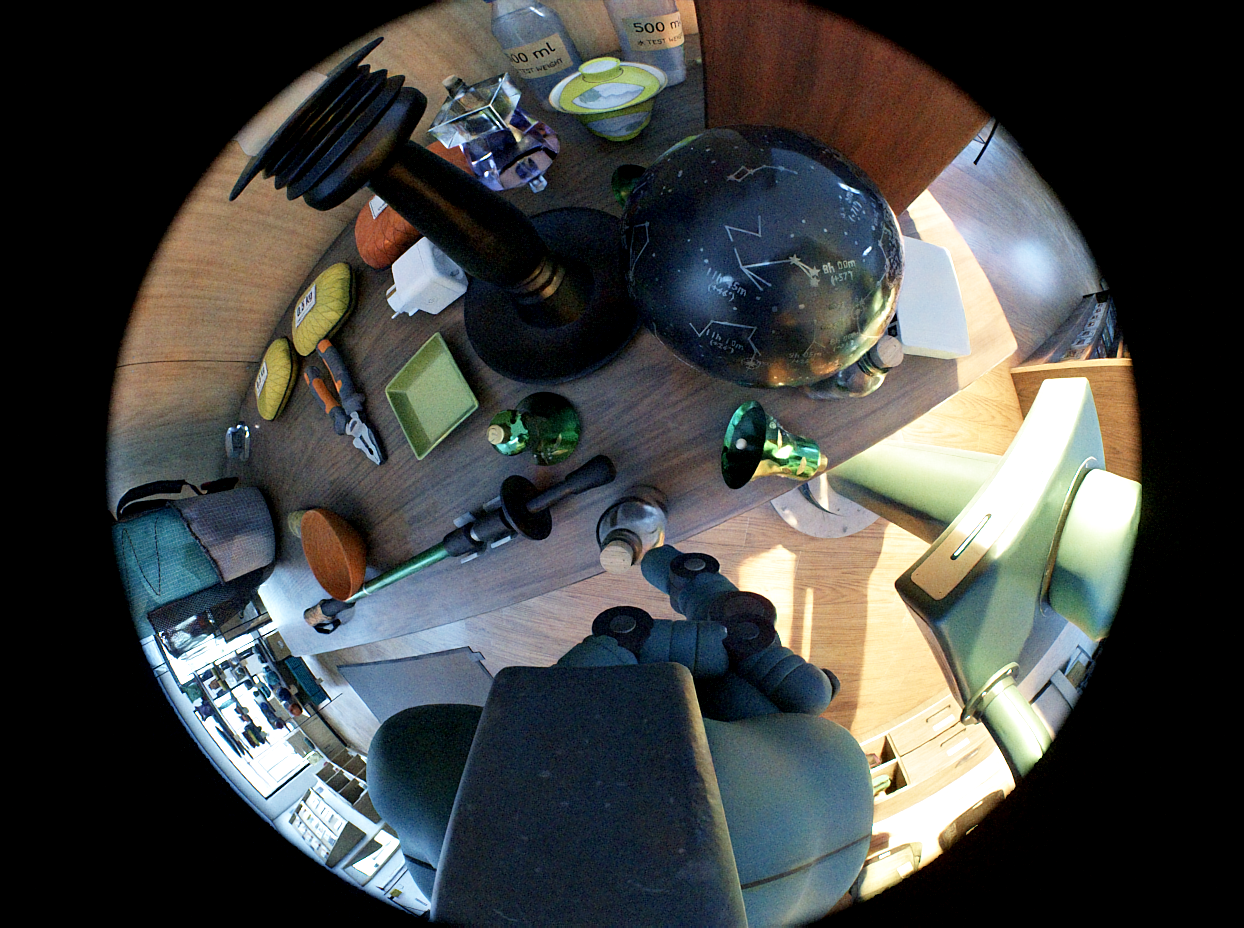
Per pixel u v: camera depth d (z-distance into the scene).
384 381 0.288
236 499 0.299
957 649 0.148
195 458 0.352
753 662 0.069
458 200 0.099
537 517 0.239
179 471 0.311
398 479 0.298
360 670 1.588
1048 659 0.597
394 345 0.280
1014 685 0.112
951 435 0.775
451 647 1.293
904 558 0.860
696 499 0.242
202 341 0.209
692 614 0.110
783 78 0.071
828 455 0.218
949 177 0.553
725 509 0.239
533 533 0.227
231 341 0.272
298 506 0.360
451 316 0.262
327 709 2.114
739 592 0.106
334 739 2.175
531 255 0.158
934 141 0.055
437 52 0.098
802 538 0.930
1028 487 0.136
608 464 0.219
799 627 0.965
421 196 0.086
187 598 0.169
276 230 0.196
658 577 0.134
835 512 0.770
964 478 0.287
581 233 0.227
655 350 0.233
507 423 0.195
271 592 0.460
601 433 0.249
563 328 0.242
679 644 0.077
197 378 0.244
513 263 0.153
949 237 0.159
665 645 0.078
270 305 0.295
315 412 0.322
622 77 0.129
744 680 0.069
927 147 0.063
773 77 0.073
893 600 0.882
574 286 0.218
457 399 0.265
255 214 0.144
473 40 0.101
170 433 0.233
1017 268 0.547
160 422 0.189
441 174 0.084
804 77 0.064
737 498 0.236
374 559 0.326
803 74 0.062
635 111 0.157
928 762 0.535
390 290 0.224
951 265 0.146
